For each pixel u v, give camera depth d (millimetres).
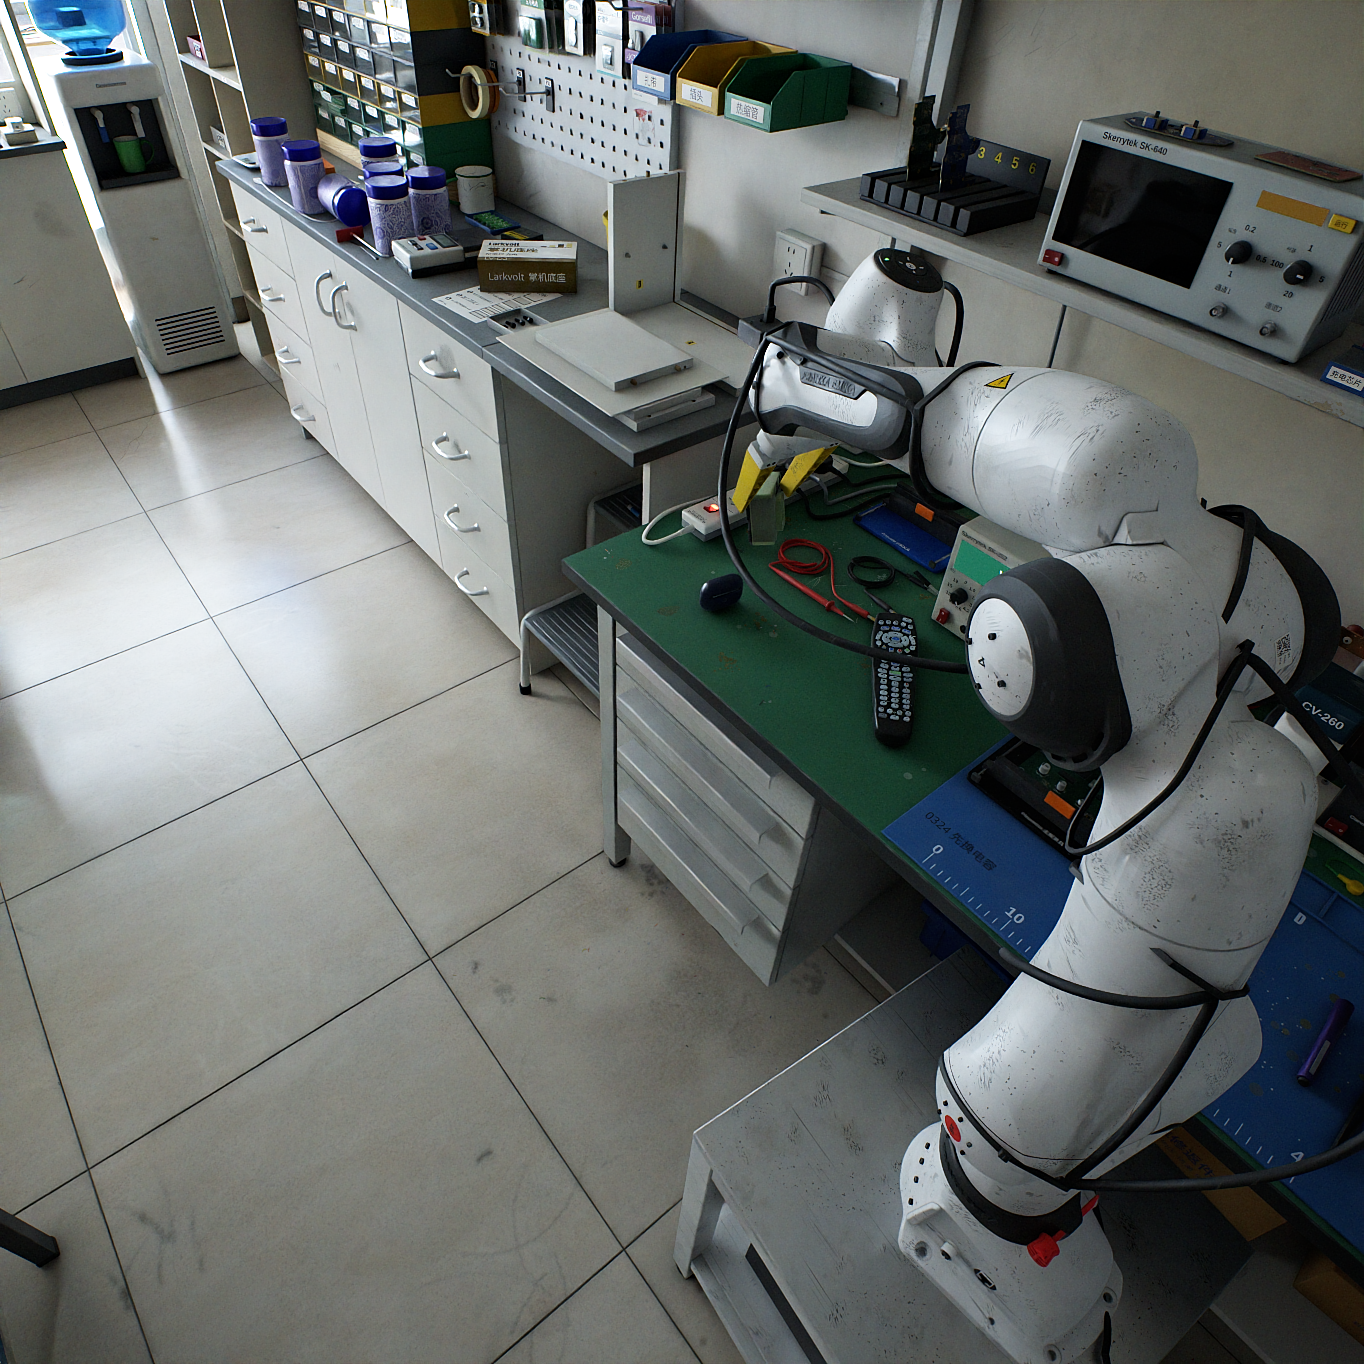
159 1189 1317
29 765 1887
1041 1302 738
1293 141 911
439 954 1625
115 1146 1356
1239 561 482
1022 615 470
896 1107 920
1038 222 1089
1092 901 522
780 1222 837
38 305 2831
